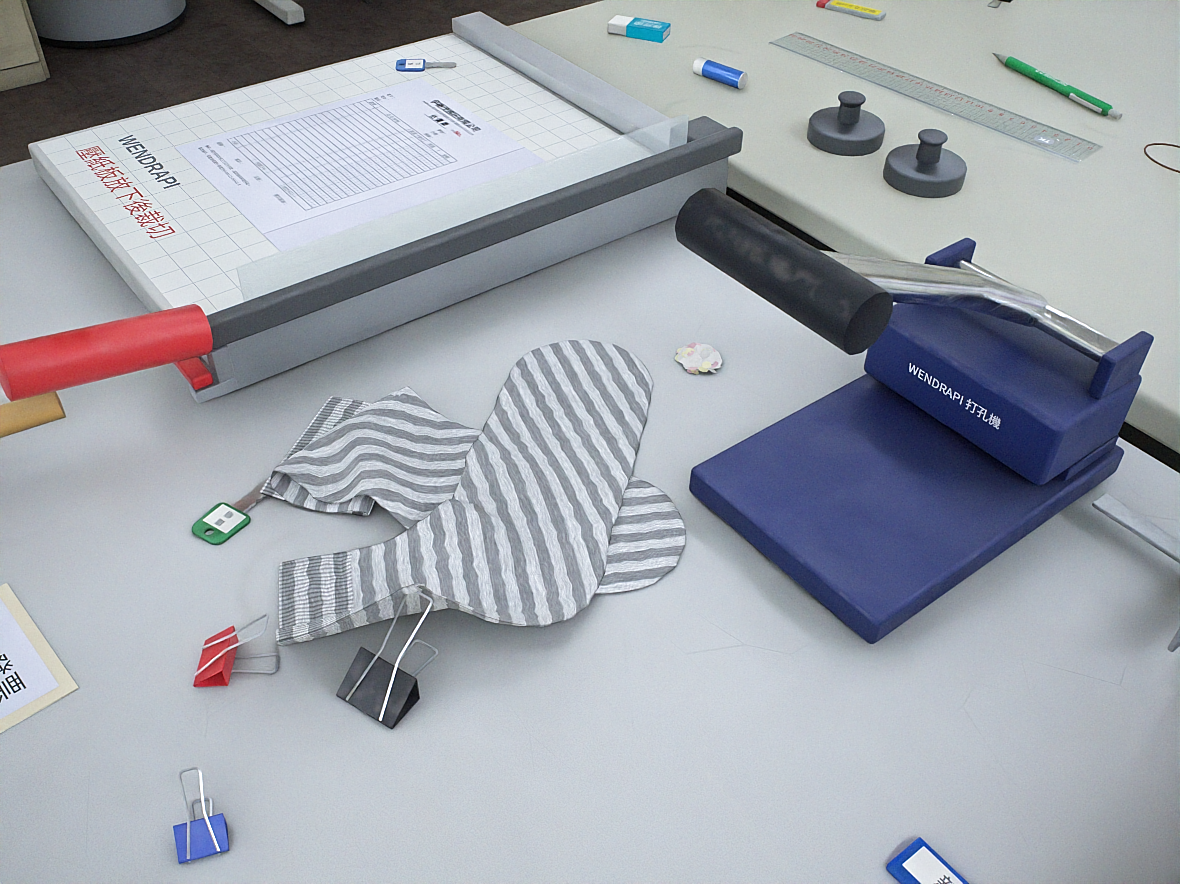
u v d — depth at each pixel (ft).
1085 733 1.602
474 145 2.717
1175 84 3.214
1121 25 3.545
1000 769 1.556
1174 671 1.688
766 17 3.539
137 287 2.297
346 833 1.466
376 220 2.445
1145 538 1.842
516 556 1.812
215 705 1.610
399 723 1.593
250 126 2.770
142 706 1.607
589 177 2.613
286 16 9.562
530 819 1.486
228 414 2.093
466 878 1.423
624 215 2.515
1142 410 2.150
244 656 1.672
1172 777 1.551
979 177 2.775
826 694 1.645
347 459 1.938
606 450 2.025
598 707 1.620
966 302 1.676
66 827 1.464
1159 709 1.636
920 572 1.732
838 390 2.067
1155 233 2.588
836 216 2.619
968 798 1.521
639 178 2.439
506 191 2.556
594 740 1.578
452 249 2.217
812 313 1.288
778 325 2.341
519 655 1.687
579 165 2.656
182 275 2.274
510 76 3.026
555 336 2.297
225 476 1.967
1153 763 1.568
